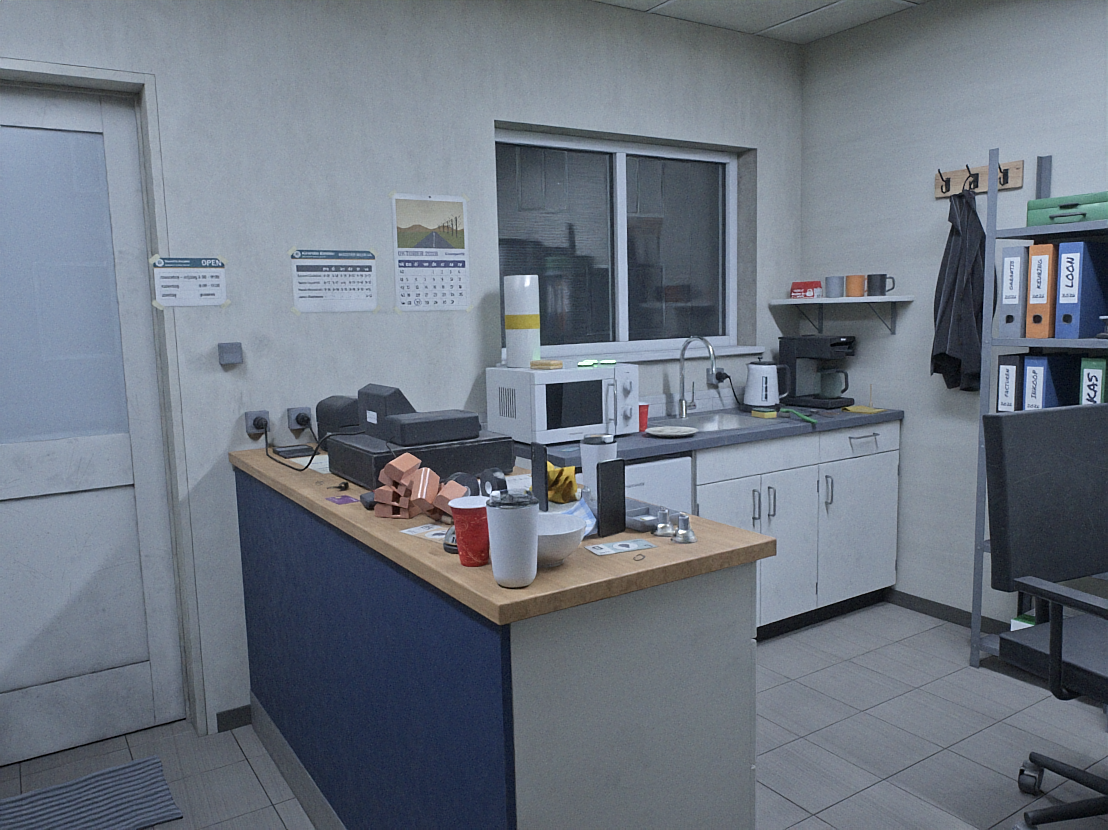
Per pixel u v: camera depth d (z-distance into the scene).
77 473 2.712
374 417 2.275
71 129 2.618
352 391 3.014
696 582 1.521
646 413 3.314
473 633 1.386
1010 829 2.234
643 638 1.465
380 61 2.960
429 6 3.038
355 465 2.170
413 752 1.658
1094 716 2.819
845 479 3.605
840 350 3.815
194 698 2.831
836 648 3.424
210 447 2.772
